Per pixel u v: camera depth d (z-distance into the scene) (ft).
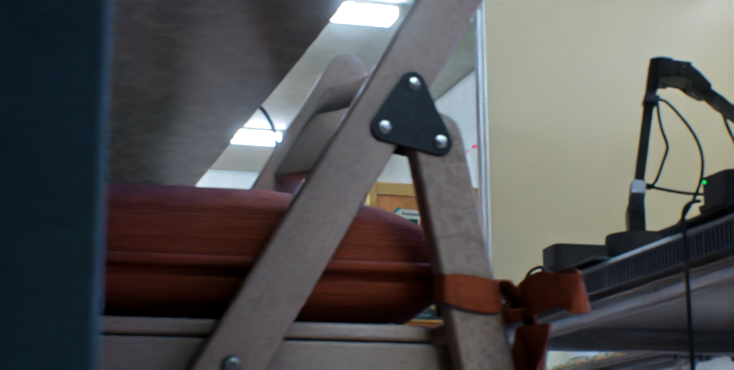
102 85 1.110
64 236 1.074
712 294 8.712
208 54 3.995
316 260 2.972
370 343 3.045
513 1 10.960
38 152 1.082
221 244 3.026
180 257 2.968
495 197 10.545
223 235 3.037
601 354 17.257
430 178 3.091
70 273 1.069
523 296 3.056
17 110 1.085
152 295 2.975
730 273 7.094
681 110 11.173
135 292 2.964
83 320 1.064
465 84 29.394
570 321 8.902
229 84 4.278
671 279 7.746
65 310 1.062
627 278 7.896
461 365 3.023
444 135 3.116
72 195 1.083
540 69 10.895
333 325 3.031
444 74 29.225
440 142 3.102
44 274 1.063
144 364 2.890
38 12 1.107
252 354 2.887
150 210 3.014
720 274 7.186
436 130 3.113
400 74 3.125
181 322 2.934
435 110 3.124
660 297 7.784
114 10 3.637
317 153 4.275
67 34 1.110
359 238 3.127
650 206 10.902
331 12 3.668
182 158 5.170
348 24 26.157
